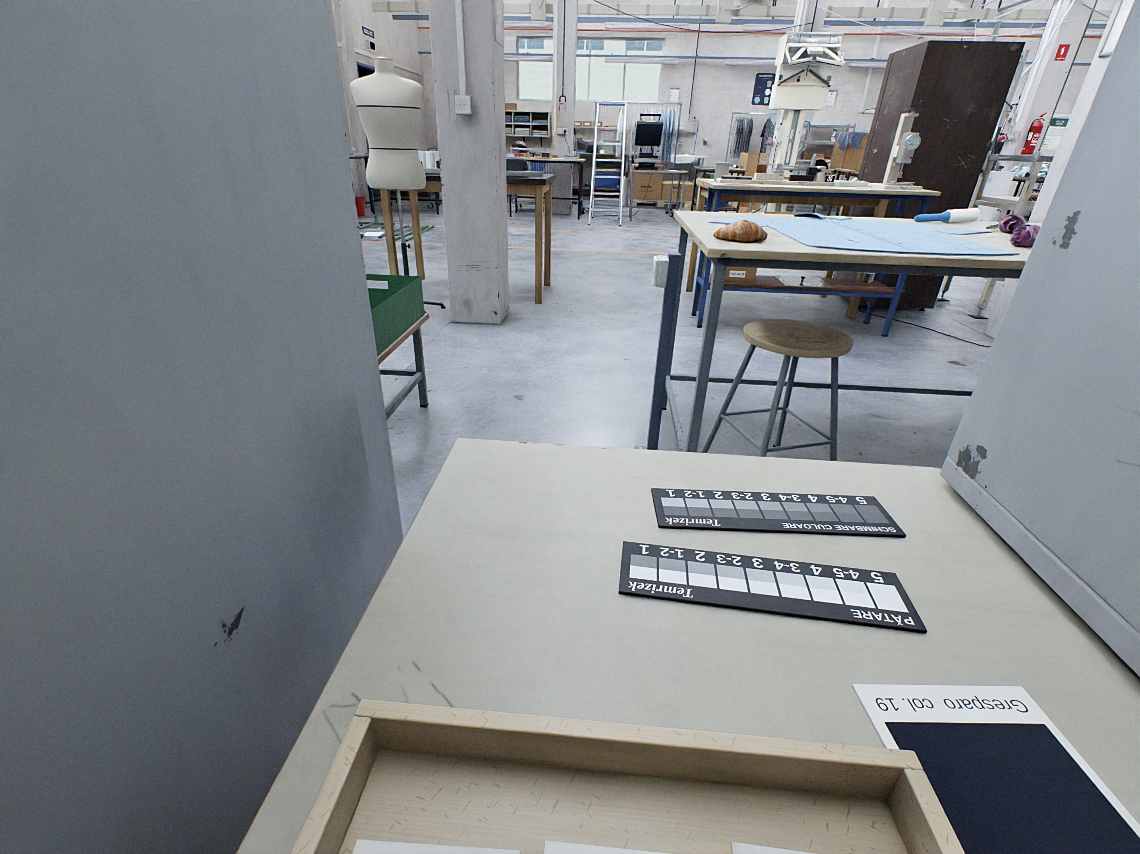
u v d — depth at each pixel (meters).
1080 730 0.297
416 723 0.256
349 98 8.864
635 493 0.489
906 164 3.734
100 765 0.283
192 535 0.339
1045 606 0.379
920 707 0.305
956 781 0.269
